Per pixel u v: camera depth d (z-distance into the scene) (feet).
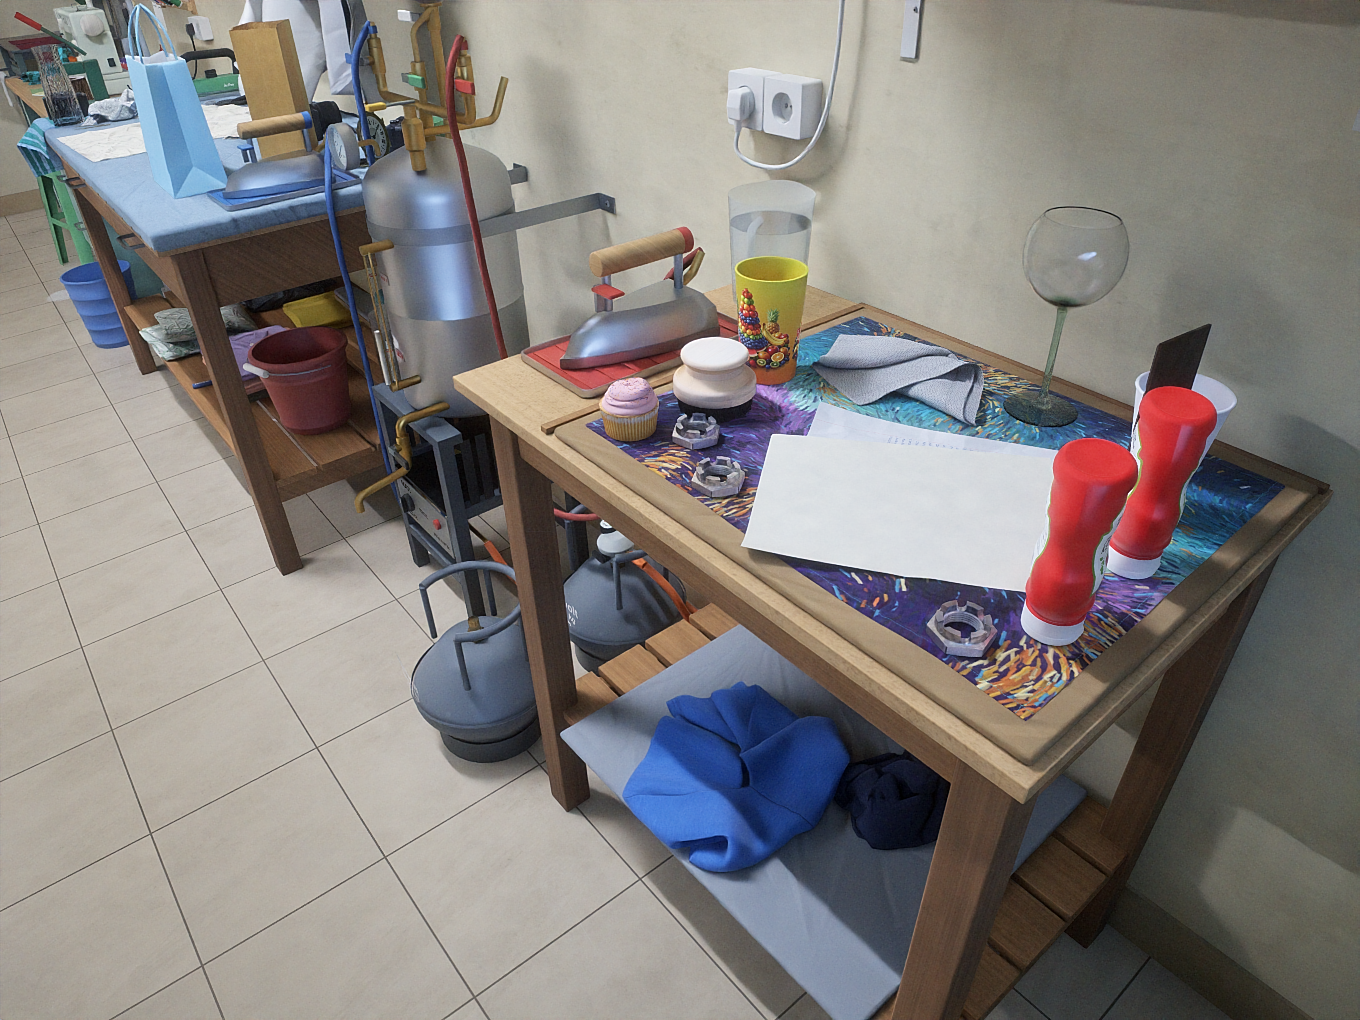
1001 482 2.796
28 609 6.508
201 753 5.383
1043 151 3.191
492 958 4.318
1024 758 1.944
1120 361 3.272
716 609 5.213
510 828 4.932
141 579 6.783
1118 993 4.101
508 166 6.177
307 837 4.892
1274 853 3.522
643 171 5.038
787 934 3.542
